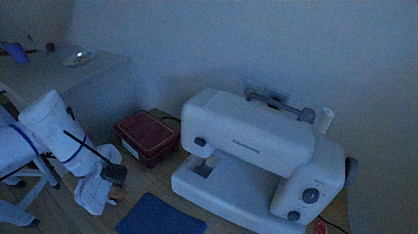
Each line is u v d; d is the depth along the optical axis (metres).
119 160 0.533
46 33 1.297
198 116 0.407
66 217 1.041
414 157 0.437
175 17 0.644
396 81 0.381
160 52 0.752
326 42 0.436
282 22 0.480
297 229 0.386
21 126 0.348
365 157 0.501
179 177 0.508
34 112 0.283
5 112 0.791
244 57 0.595
